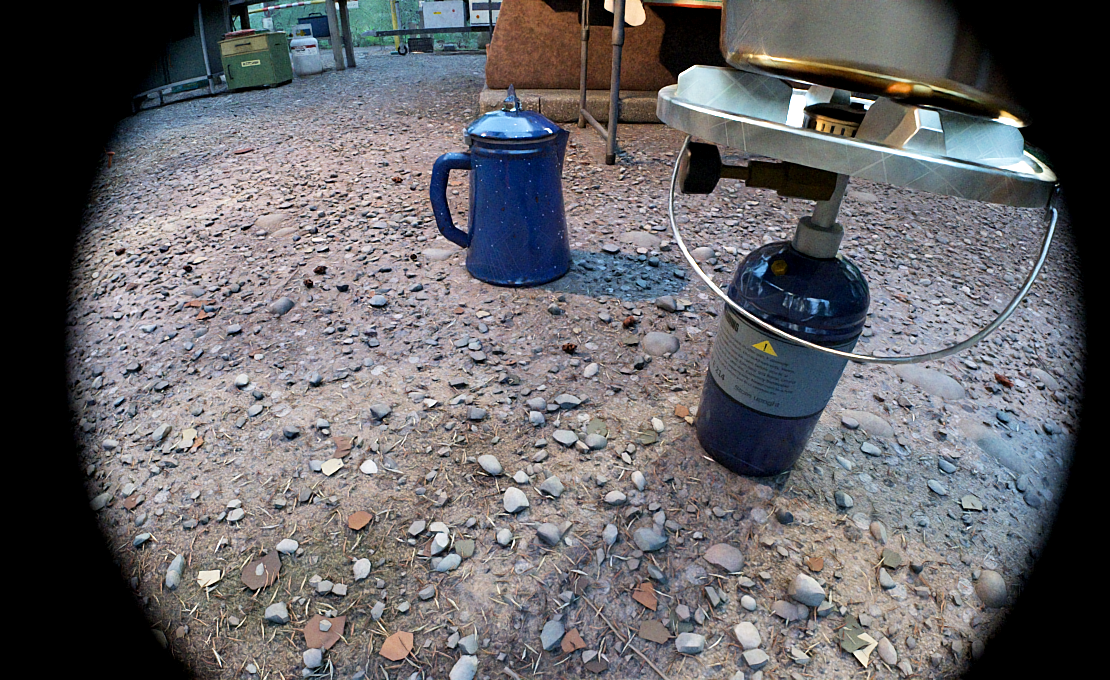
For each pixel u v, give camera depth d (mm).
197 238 763
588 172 1104
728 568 306
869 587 292
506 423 416
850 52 164
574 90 1795
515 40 1683
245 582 279
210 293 601
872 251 774
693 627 277
